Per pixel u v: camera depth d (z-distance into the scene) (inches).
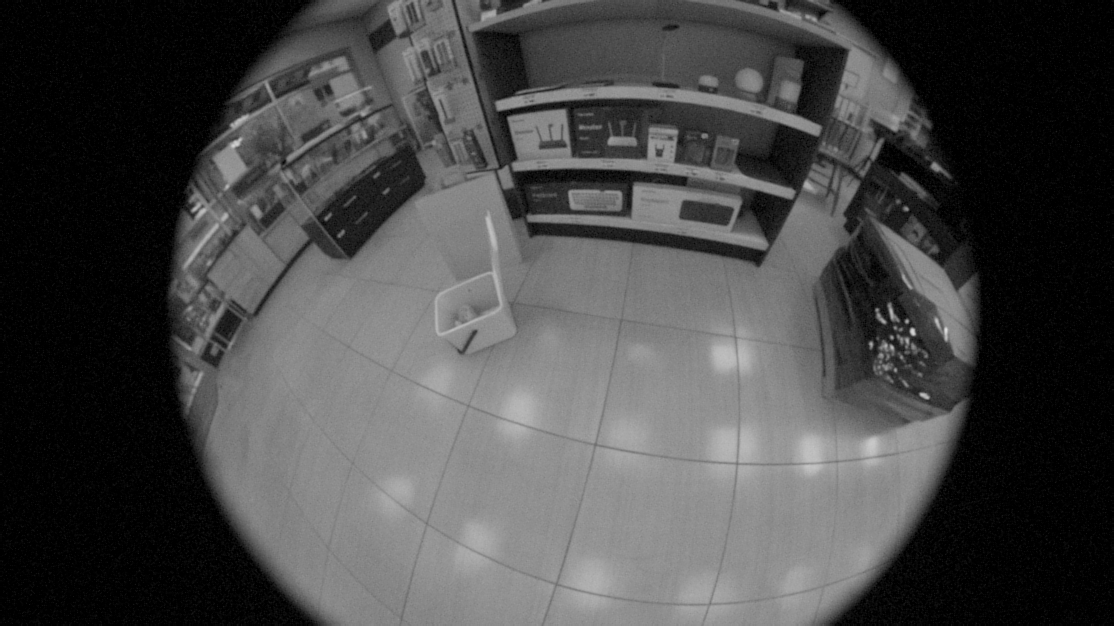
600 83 23.61
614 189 36.12
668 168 29.41
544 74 30.10
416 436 27.21
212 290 33.45
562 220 42.78
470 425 27.95
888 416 16.42
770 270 36.85
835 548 10.38
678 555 16.53
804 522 14.41
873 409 18.16
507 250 41.19
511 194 59.22
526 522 20.66
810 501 15.68
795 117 16.50
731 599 11.55
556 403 28.83
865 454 15.78
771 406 24.12
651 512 20.06
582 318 35.65
